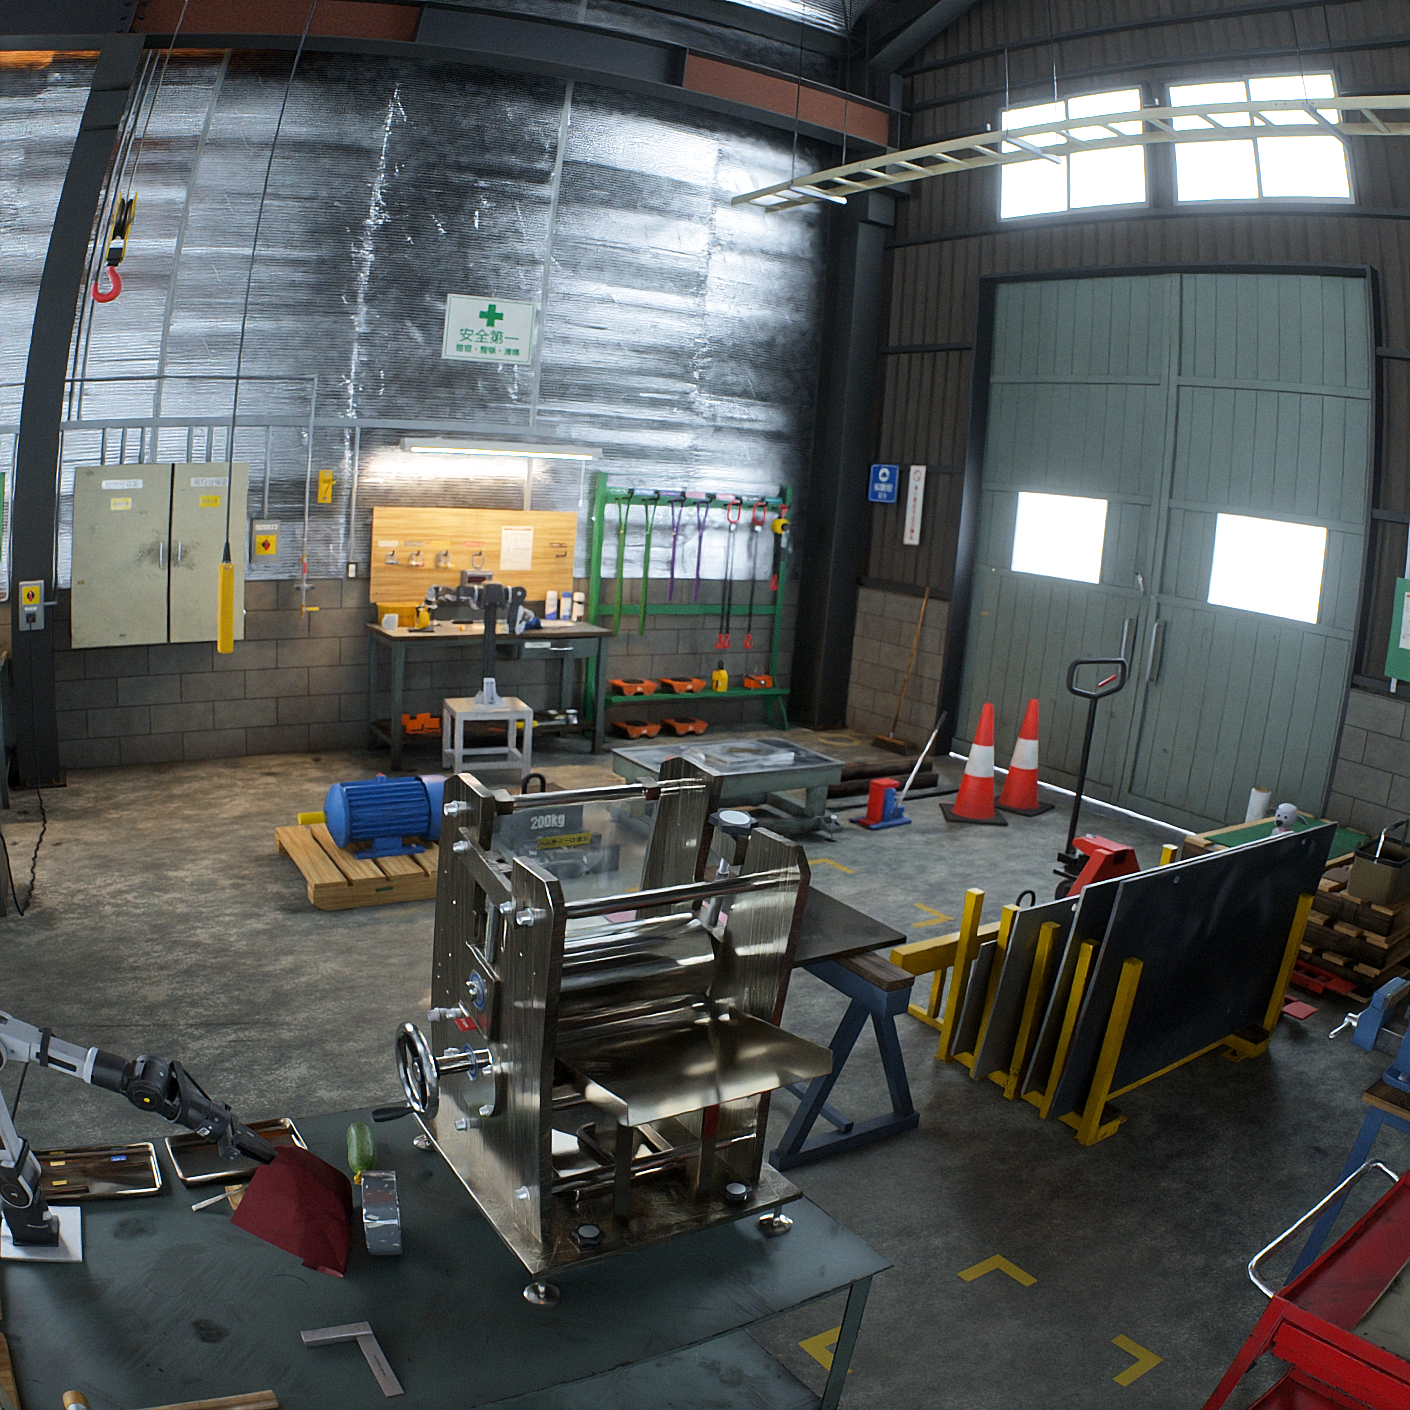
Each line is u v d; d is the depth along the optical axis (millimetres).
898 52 6984
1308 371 5228
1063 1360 2037
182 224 5376
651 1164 1618
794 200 6730
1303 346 5218
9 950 3538
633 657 7935
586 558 7525
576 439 7238
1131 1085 3277
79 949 3662
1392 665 4877
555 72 5852
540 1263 1450
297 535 6406
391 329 6339
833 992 3972
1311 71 4373
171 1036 3167
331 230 5914
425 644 6435
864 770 6738
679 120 6890
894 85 7040
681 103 6850
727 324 7597
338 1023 3421
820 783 5713
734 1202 1635
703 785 1721
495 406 6865
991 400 7339
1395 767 4910
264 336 5918
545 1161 1462
